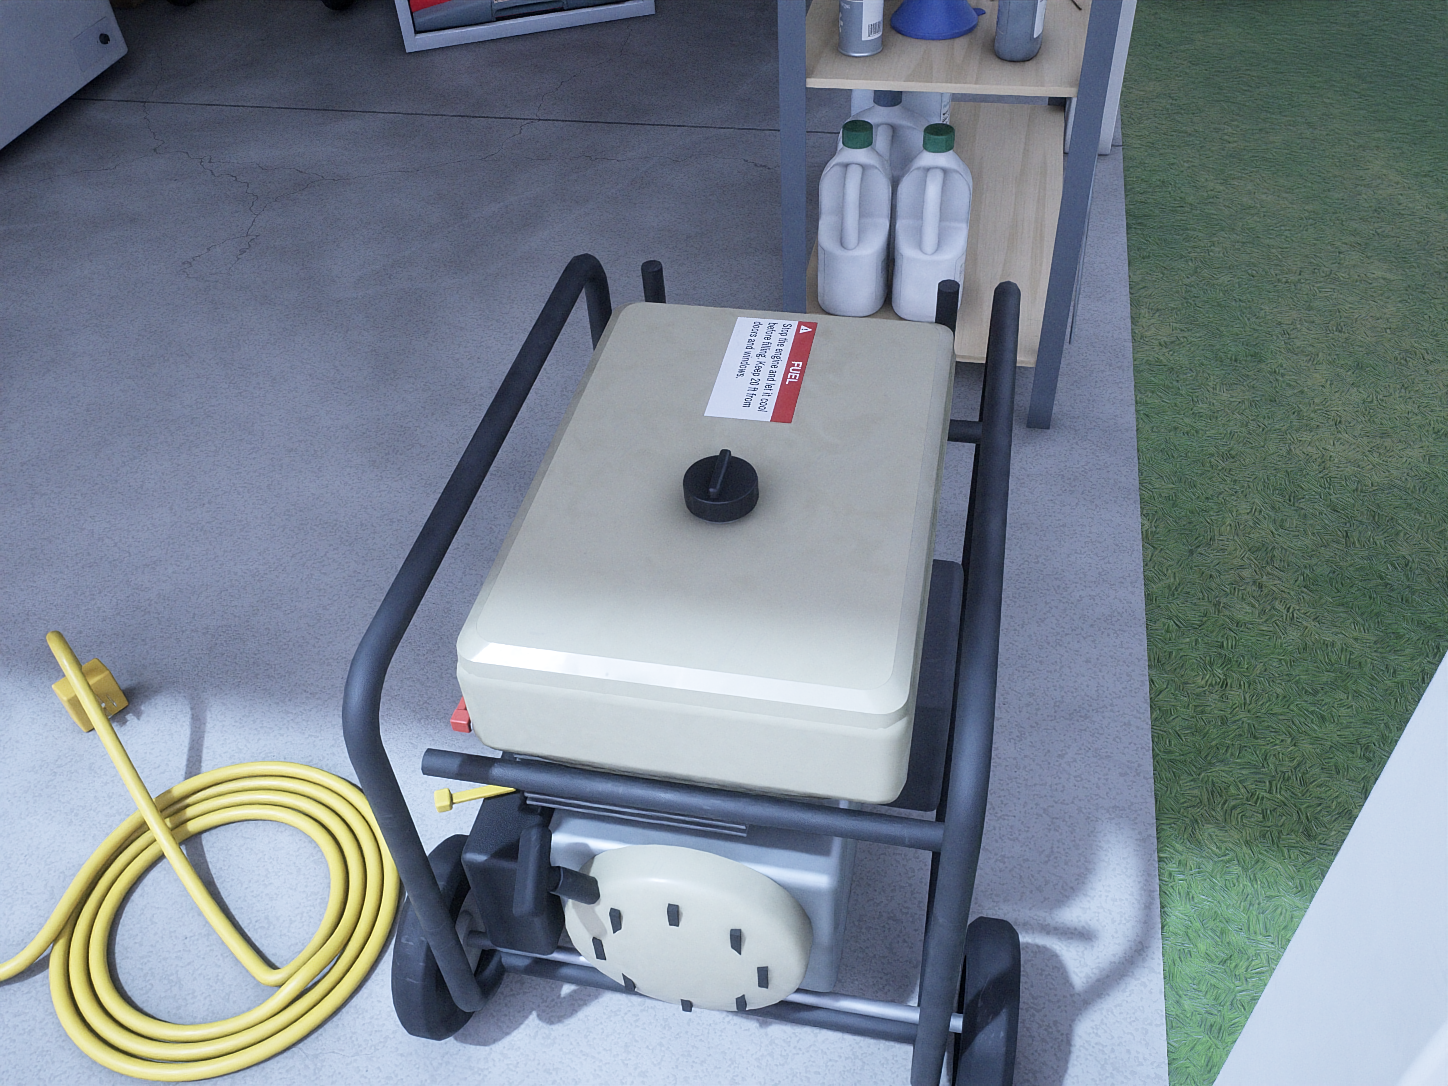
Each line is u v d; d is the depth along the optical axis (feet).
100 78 9.795
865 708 2.699
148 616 5.457
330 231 7.842
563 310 3.759
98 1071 3.986
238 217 8.037
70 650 4.587
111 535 5.858
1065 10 5.470
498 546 5.664
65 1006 4.095
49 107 9.036
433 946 3.387
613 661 2.811
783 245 5.657
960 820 2.513
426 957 3.618
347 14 10.506
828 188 5.882
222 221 8.010
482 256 7.524
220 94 9.452
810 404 3.449
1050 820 4.472
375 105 9.164
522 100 9.094
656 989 3.489
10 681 5.222
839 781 2.870
